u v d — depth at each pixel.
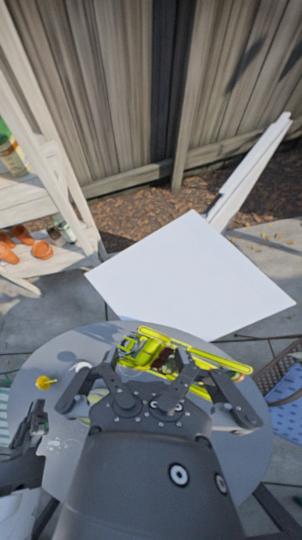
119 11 0.523
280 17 0.544
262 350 0.885
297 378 0.438
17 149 0.430
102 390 0.330
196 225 0.394
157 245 0.413
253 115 0.768
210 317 0.378
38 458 0.220
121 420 0.093
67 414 0.107
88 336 0.368
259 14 0.538
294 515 0.823
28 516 0.174
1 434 0.634
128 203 1.103
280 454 0.847
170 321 0.398
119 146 0.858
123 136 0.819
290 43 0.591
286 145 0.888
